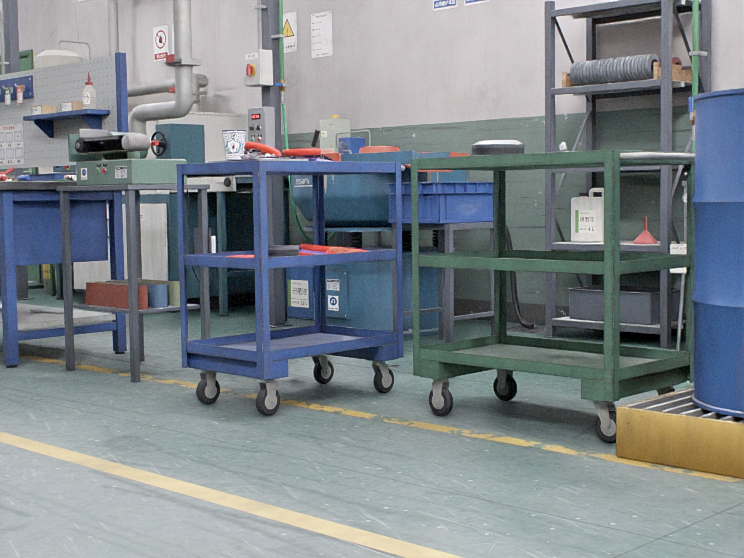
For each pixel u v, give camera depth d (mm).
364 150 6398
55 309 5917
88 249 5567
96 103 5744
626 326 5733
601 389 3445
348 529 2630
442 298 6028
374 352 4366
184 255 4193
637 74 5656
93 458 3389
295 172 4048
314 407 4156
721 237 3125
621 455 3293
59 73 5969
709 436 3095
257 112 6612
